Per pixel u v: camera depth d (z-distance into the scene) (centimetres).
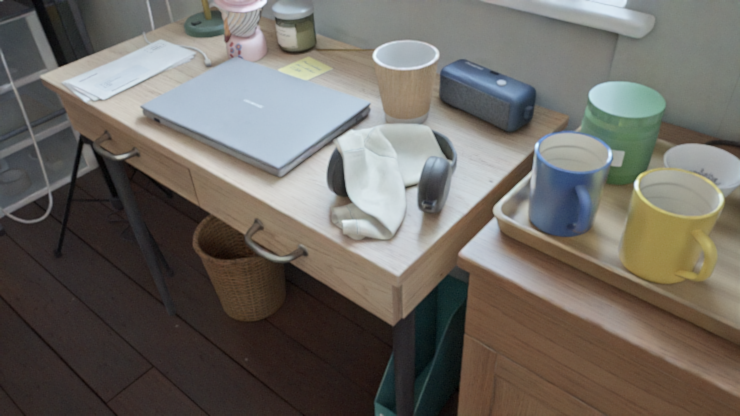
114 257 185.4
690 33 82.4
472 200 82.5
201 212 200.7
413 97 93.5
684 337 58.5
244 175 89.4
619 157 73.2
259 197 85.1
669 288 62.4
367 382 146.9
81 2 199.8
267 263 151.3
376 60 92.3
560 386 71.1
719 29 79.8
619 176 75.0
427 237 77.1
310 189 86.1
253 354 154.8
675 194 63.9
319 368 150.6
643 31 82.2
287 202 84.0
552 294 63.5
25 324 166.0
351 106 99.2
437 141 89.6
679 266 60.8
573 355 66.8
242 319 162.5
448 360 130.9
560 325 65.6
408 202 82.8
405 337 88.1
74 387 149.4
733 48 79.9
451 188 84.8
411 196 83.8
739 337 56.2
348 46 122.5
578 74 96.5
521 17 97.8
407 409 100.5
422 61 97.9
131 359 155.3
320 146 93.0
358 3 119.4
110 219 199.9
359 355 153.1
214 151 94.8
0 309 170.7
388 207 79.6
